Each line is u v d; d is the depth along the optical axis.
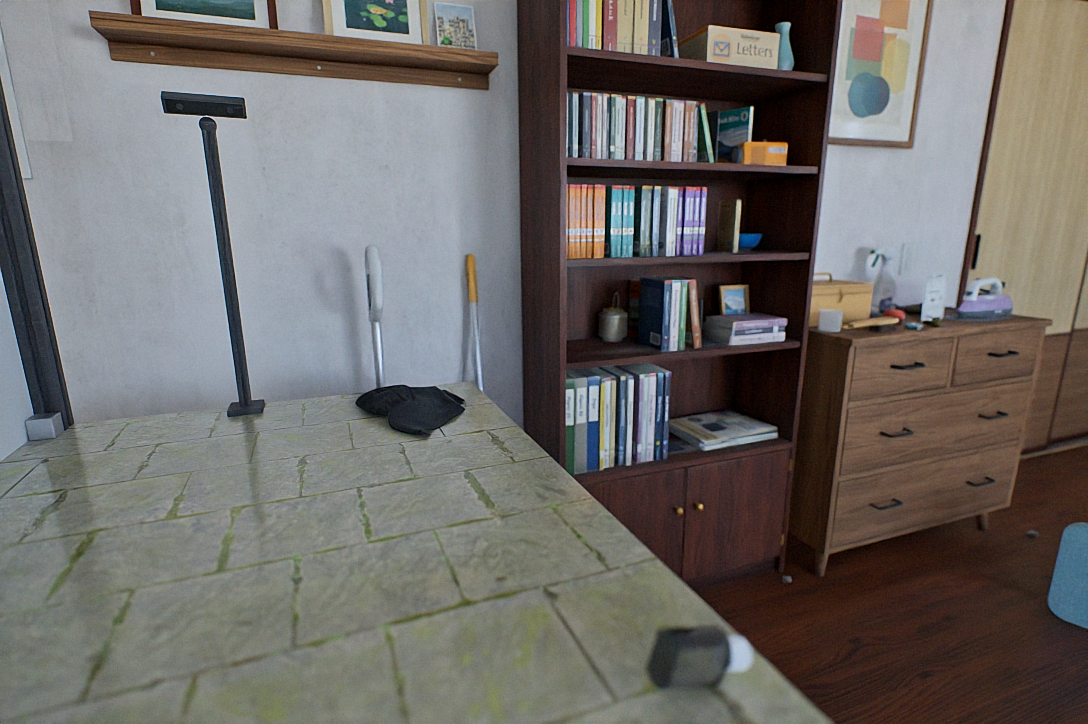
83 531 0.661
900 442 1.769
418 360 1.599
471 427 0.997
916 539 2.049
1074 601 1.601
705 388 1.956
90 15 1.113
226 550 0.620
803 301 1.664
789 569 1.875
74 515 0.698
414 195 1.499
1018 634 1.571
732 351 1.606
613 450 1.577
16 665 0.458
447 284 1.581
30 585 0.561
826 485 1.728
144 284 1.330
